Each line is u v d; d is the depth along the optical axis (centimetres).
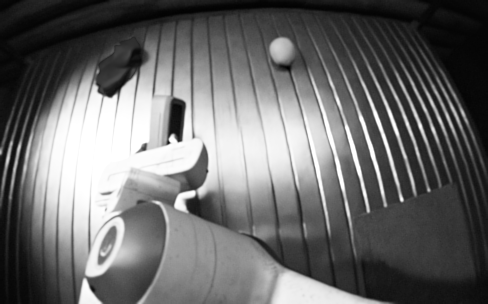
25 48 78.0
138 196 19.7
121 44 60.1
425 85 54.8
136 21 85.4
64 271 37.6
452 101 52.7
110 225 13.5
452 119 50.2
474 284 32.1
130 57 53.8
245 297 14.4
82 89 55.6
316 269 38.3
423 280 34.8
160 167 28.5
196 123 50.4
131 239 11.2
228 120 50.5
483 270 33.3
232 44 59.5
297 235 41.0
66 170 46.6
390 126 49.4
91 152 48.3
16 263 37.2
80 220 42.2
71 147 48.9
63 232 41.0
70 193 44.5
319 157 46.9
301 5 83.6
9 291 34.1
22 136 50.9
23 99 56.0
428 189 43.1
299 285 13.5
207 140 48.8
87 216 42.6
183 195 44.4
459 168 44.4
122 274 9.9
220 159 47.3
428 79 56.4
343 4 80.2
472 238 37.0
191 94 53.9
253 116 50.8
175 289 10.6
